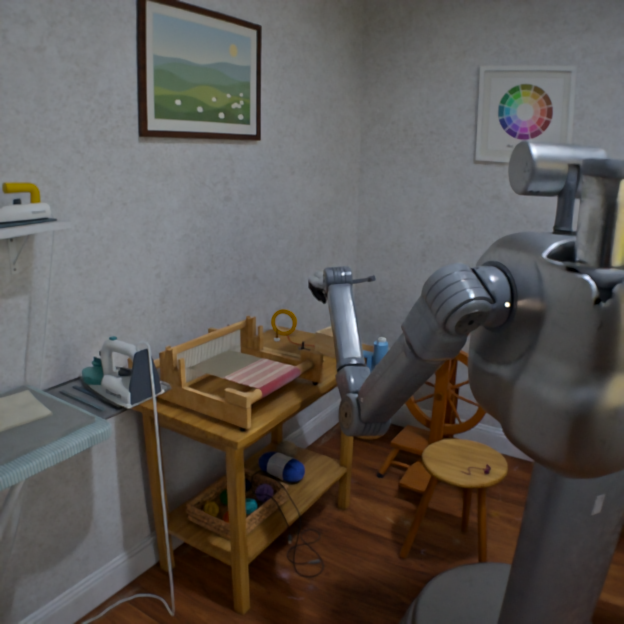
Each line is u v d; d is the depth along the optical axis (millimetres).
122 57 1484
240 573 1676
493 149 2437
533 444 962
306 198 2458
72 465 1587
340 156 2654
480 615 1393
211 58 1771
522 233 1086
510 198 2464
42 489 1501
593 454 890
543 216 2402
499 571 1560
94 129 1457
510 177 1133
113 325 1646
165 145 1695
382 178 2790
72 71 1357
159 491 1813
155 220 1720
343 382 1456
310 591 1849
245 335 1898
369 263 2951
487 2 2282
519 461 2693
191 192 1835
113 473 1737
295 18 2145
